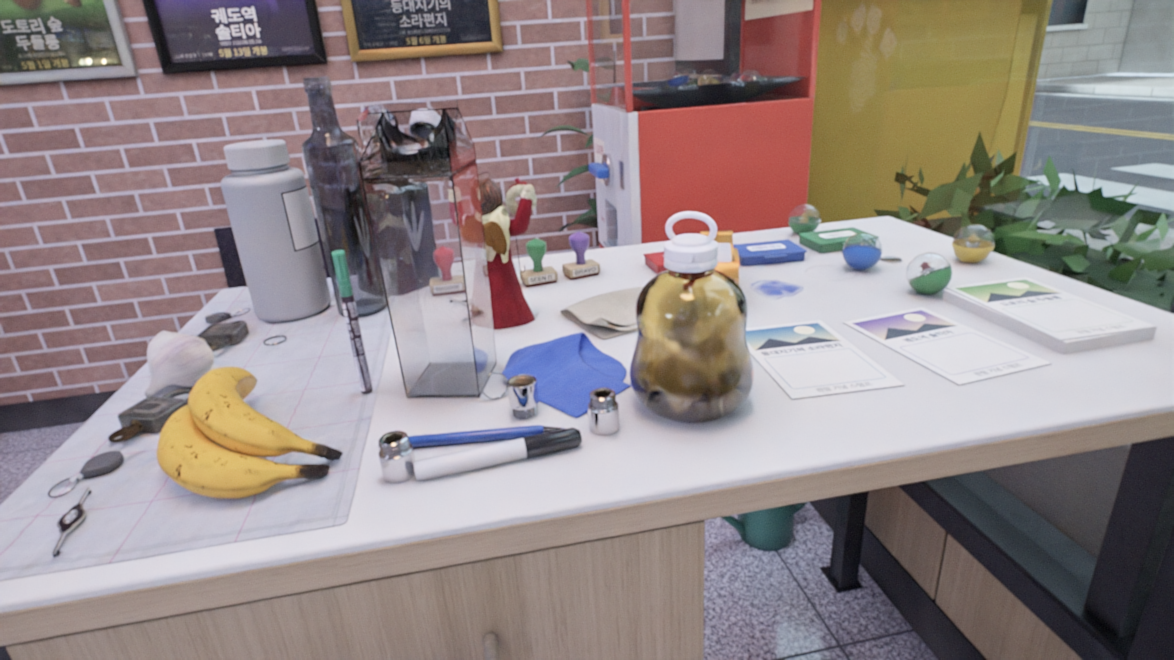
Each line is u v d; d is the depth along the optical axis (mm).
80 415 2148
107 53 1801
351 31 1879
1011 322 634
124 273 2018
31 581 397
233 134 1935
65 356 2074
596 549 450
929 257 862
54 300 2009
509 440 511
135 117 1874
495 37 1953
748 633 1214
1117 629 805
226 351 714
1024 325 620
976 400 521
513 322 726
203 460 452
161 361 610
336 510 441
